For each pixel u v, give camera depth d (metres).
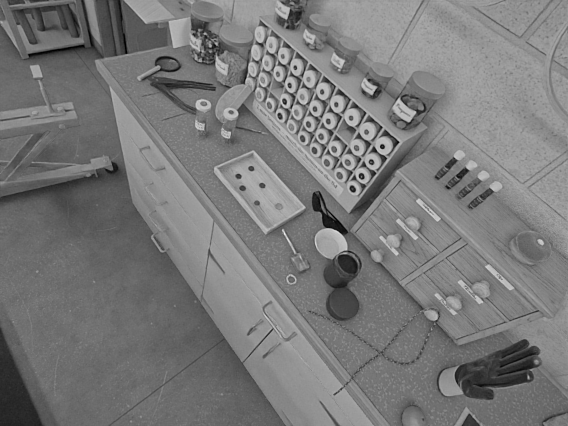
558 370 0.796
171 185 1.079
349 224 0.931
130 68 1.076
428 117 0.774
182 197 1.046
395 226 0.774
